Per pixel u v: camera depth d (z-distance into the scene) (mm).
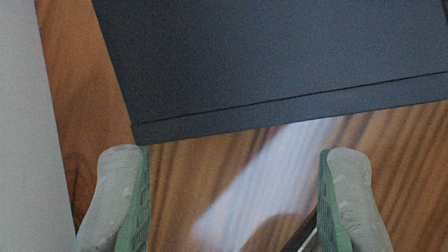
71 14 675
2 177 673
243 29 554
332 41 528
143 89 601
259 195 642
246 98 566
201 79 578
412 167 582
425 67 507
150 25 585
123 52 601
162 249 697
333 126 600
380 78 521
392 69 516
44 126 703
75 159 713
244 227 656
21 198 689
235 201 653
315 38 533
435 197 580
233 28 557
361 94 528
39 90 697
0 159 671
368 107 528
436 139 569
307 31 534
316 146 610
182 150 663
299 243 571
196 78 580
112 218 266
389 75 518
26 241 695
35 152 697
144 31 588
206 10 562
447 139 566
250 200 647
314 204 623
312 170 616
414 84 511
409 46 508
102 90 682
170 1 573
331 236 268
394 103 520
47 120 705
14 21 675
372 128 587
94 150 701
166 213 685
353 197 276
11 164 679
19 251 690
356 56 524
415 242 595
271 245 649
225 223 663
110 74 674
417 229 592
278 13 540
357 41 521
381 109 525
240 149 639
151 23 584
